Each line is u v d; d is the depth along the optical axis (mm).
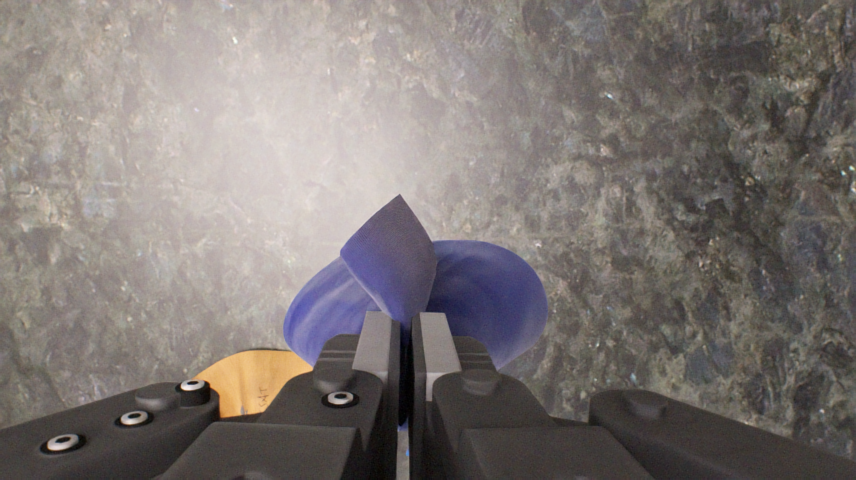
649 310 591
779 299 592
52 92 559
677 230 583
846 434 609
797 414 606
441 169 572
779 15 561
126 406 59
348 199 574
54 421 55
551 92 566
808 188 580
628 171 575
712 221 582
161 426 55
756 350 598
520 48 561
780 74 567
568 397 600
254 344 589
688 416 62
